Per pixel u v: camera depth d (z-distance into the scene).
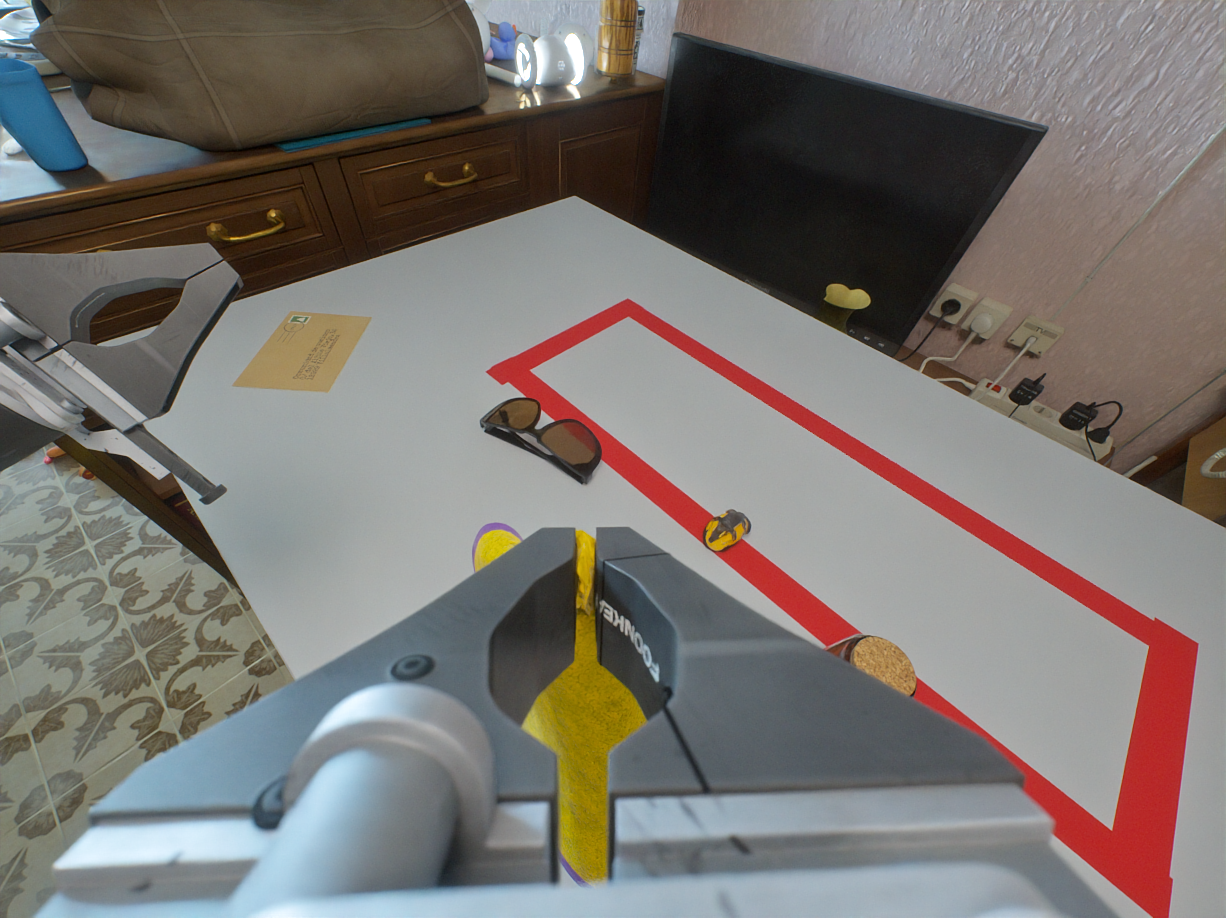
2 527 1.253
